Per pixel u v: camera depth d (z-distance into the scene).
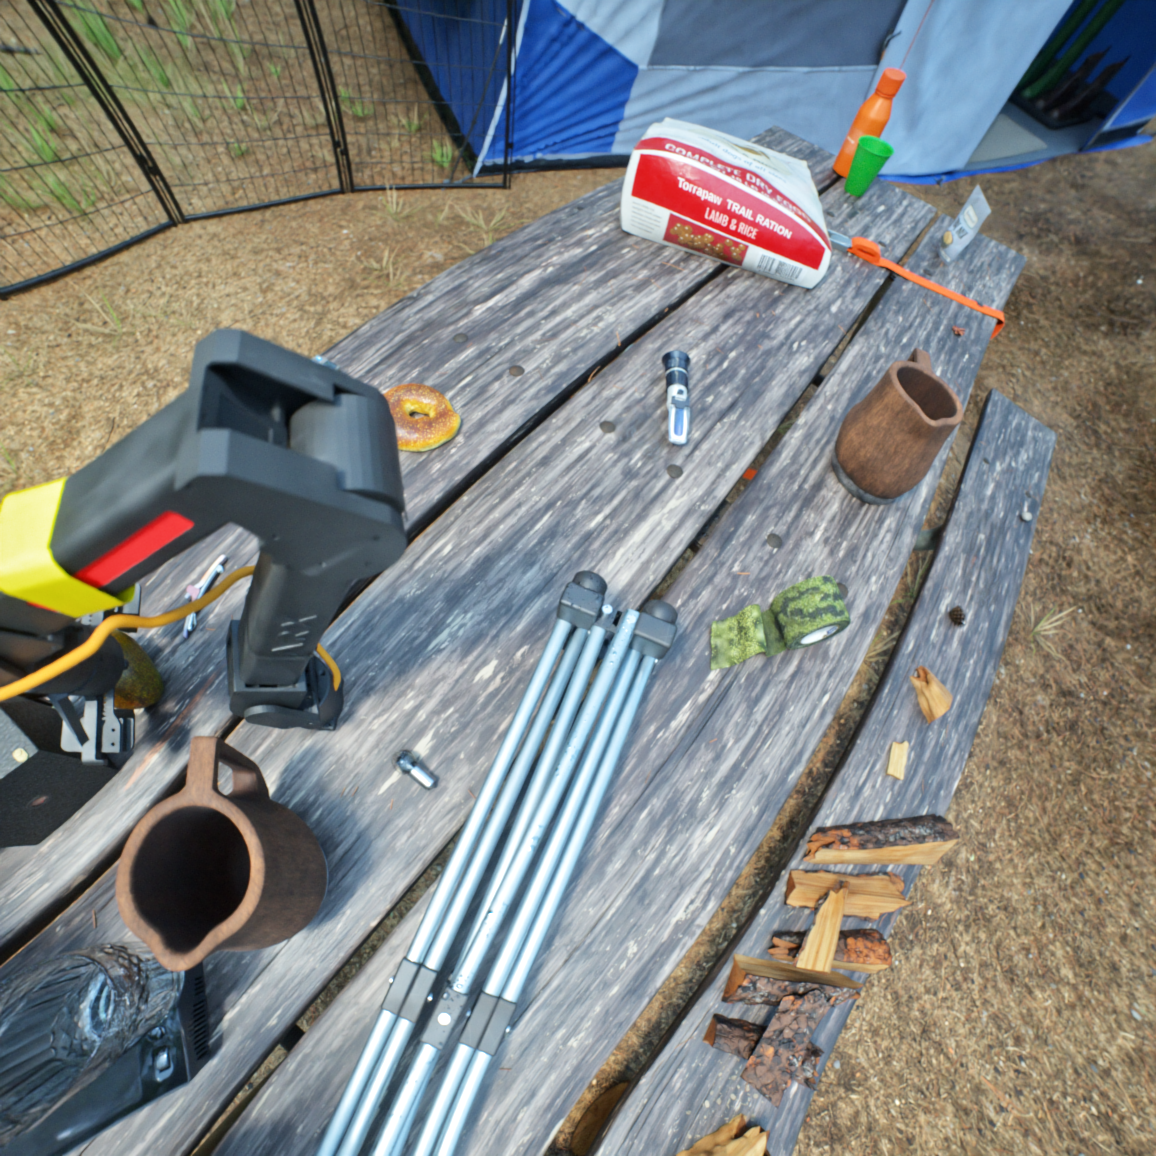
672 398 0.752
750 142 1.241
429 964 0.443
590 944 0.517
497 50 1.914
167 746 0.539
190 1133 0.416
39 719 0.460
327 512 0.251
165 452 0.226
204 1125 0.418
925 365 0.663
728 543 0.715
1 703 0.433
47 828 0.479
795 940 0.788
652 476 0.742
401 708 0.591
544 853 0.492
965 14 2.464
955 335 0.998
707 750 0.609
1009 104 3.503
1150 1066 1.186
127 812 0.505
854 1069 1.100
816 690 0.650
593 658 0.545
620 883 0.545
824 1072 1.092
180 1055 0.402
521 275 0.883
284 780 0.545
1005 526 1.223
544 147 2.297
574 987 0.497
